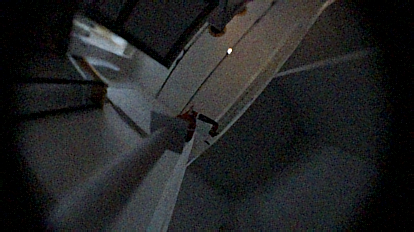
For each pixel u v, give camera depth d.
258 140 0.538
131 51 1.678
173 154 1.236
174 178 0.722
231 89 2.157
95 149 0.495
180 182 0.536
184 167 0.725
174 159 1.168
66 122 0.375
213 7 0.300
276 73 0.390
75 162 0.308
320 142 0.346
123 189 0.111
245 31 1.601
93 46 0.829
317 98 0.228
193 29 0.359
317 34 0.245
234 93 2.183
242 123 0.509
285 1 1.043
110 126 0.775
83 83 0.449
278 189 0.423
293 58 0.341
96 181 0.085
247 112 0.485
